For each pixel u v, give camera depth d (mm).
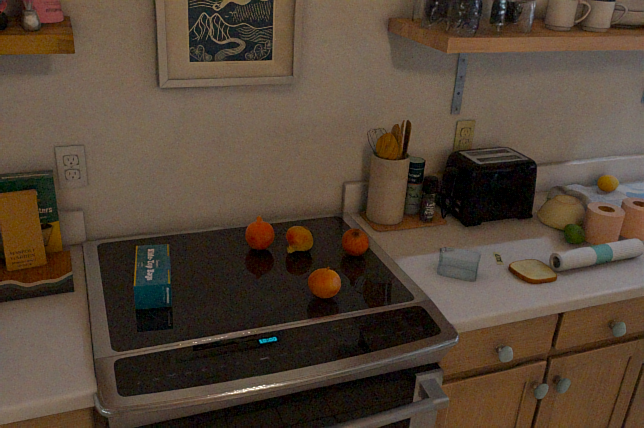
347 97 1869
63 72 1559
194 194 1819
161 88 1662
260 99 1773
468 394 1663
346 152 1945
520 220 2047
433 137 2039
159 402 1208
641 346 1860
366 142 1956
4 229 1532
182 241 1763
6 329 1378
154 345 1338
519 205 2011
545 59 2073
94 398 1209
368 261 1720
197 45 1630
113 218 1761
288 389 1368
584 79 2167
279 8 1668
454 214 2004
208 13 1607
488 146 2136
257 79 1718
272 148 1849
